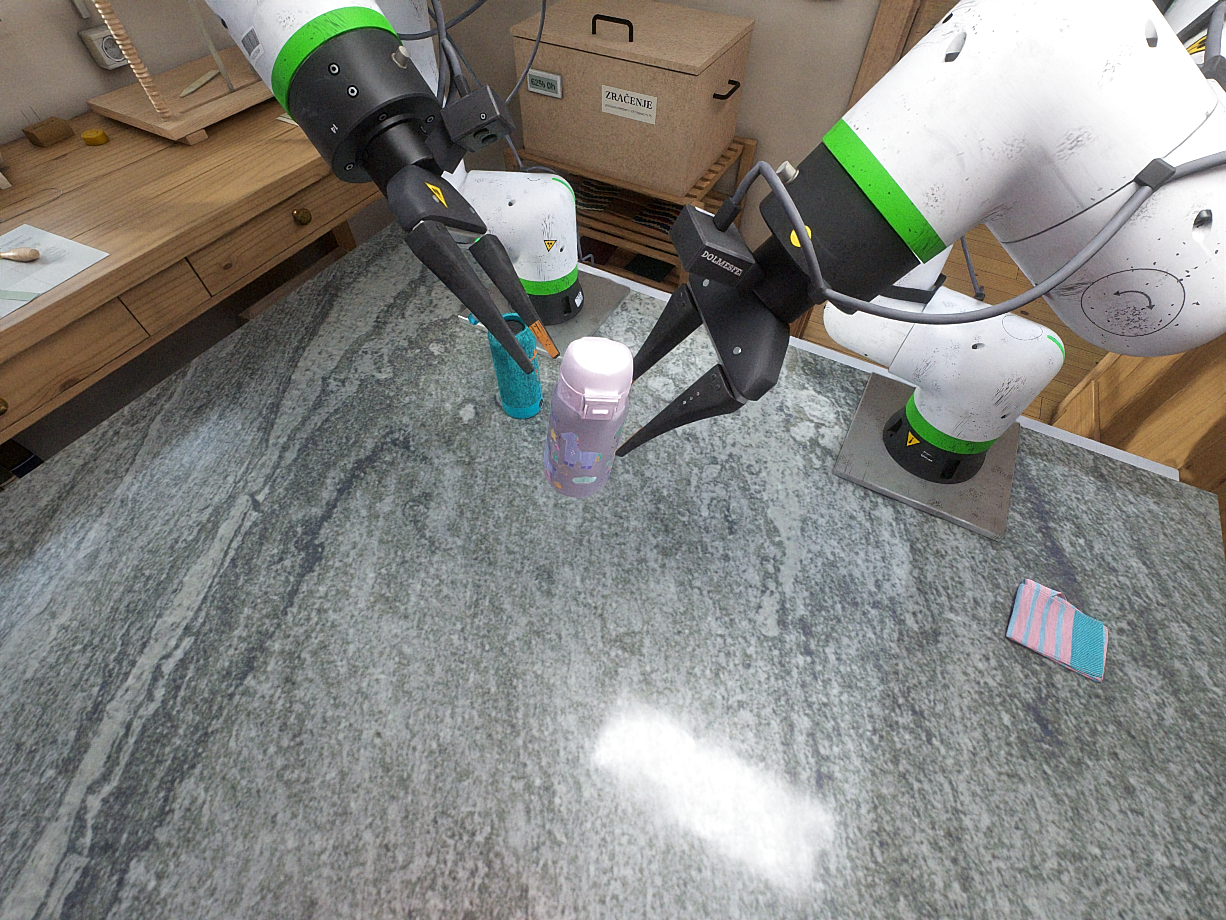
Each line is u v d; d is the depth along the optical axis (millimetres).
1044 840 621
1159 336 309
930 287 774
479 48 1914
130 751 665
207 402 996
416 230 385
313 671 722
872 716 696
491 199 939
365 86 392
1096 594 796
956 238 336
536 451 938
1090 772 662
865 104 321
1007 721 694
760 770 660
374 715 691
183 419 972
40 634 747
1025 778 657
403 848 611
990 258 2533
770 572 811
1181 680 726
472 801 638
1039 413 1974
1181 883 600
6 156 1167
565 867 603
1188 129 268
